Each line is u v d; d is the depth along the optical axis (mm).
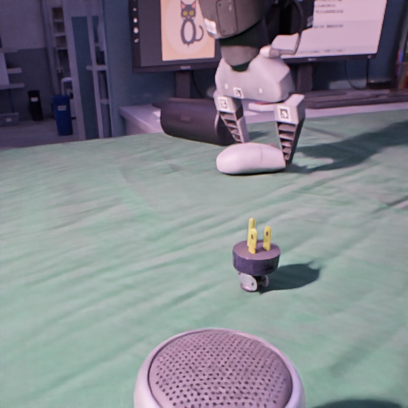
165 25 1379
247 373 119
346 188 510
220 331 142
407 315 269
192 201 498
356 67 1776
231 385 116
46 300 314
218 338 135
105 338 267
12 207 522
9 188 603
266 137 826
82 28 3594
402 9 1695
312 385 219
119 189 562
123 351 254
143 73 1586
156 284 325
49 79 7850
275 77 464
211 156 704
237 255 287
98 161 722
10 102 7883
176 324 276
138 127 1392
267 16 475
